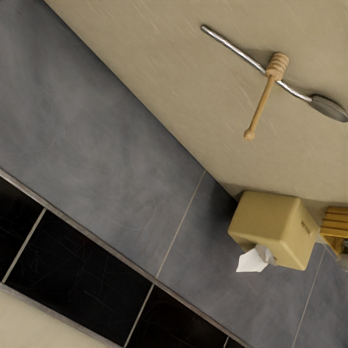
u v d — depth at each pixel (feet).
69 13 2.208
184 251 2.950
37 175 2.242
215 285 3.168
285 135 2.318
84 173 2.422
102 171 2.498
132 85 2.521
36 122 2.227
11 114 2.141
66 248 2.366
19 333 2.239
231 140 2.577
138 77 2.429
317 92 1.953
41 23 2.225
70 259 2.385
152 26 2.036
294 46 1.787
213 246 3.138
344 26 1.611
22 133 2.181
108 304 2.560
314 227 2.985
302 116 2.133
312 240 2.980
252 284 3.454
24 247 2.210
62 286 2.359
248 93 2.155
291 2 1.618
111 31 2.190
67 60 2.328
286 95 2.054
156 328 2.811
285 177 2.676
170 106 2.542
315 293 4.088
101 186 2.498
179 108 2.520
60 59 2.301
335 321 4.361
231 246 3.268
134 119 2.633
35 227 2.245
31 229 2.231
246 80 2.081
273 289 3.643
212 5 1.784
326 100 1.910
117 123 2.553
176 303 2.919
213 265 3.145
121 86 2.562
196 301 3.044
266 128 2.336
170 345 2.898
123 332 2.639
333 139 2.182
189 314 3.004
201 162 2.963
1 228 2.130
